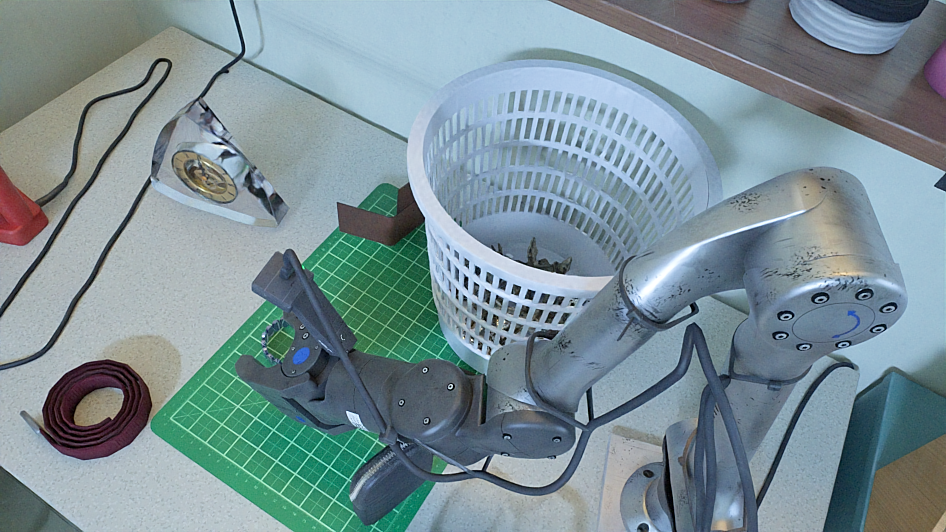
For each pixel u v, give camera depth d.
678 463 0.591
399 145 0.976
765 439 0.757
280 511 0.653
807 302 0.288
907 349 0.780
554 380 0.414
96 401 0.701
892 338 0.781
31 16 0.985
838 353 0.844
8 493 1.329
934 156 0.416
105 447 0.651
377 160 0.953
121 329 0.754
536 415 0.435
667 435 0.628
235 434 0.694
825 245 0.287
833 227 0.291
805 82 0.431
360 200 0.905
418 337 0.785
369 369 0.534
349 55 0.936
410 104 0.941
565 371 0.402
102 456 0.662
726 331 0.840
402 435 0.487
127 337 0.749
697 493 0.465
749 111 0.676
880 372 0.828
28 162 0.884
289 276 0.505
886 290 0.278
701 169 0.619
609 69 0.729
